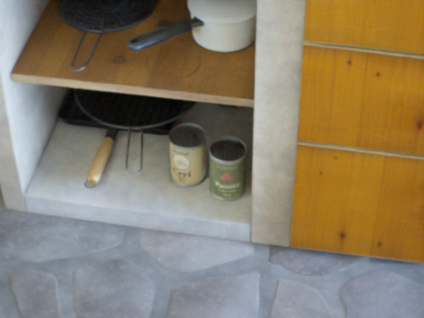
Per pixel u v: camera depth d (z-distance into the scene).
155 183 2.053
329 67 1.646
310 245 1.944
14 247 1.989
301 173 1.819
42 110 2.086
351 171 1.793
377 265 1.956
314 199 1.857
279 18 1.622
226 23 1.836
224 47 1.883
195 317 1.861
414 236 1.877
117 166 2.091
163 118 2.167
